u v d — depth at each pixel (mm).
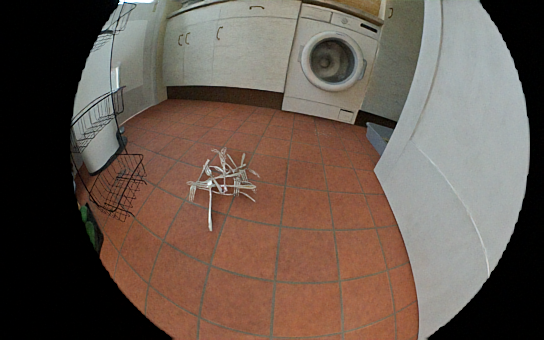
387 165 516
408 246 273
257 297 163
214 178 385
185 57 763
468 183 153
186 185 352
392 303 136
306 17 686
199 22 618
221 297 137
